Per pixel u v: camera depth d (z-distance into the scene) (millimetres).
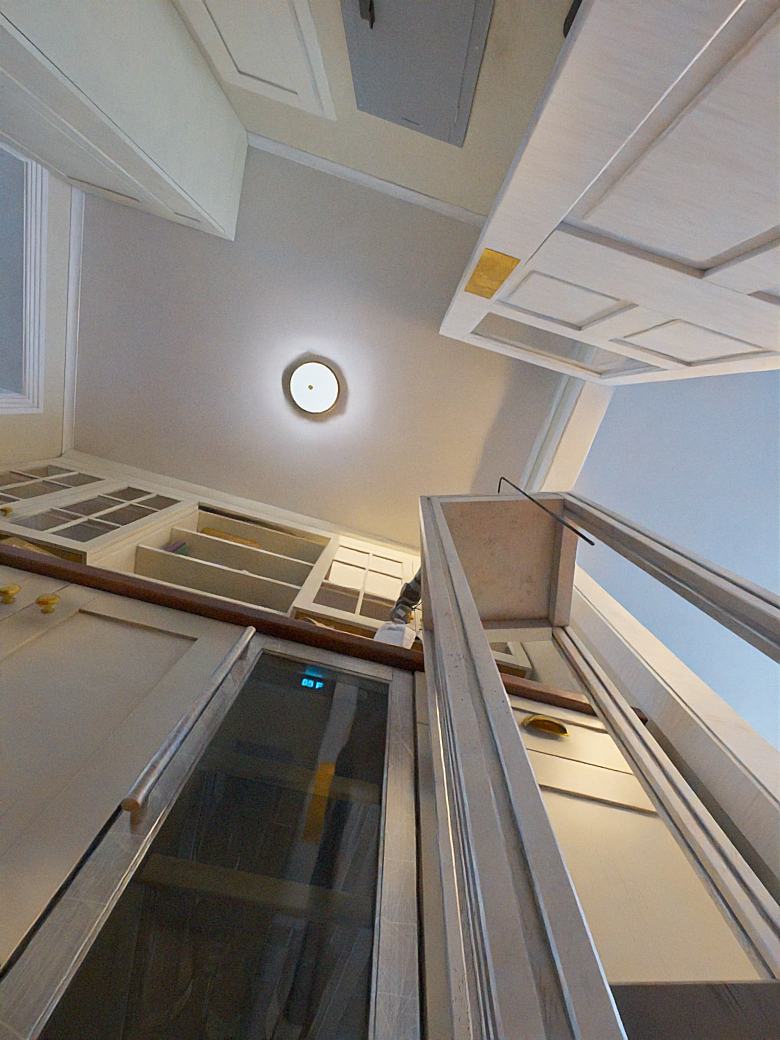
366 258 1865
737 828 682
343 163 1717
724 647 2498
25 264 1656
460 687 260
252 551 1870
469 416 2080
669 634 2471
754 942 359
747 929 367
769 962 344
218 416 2085
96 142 1220
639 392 2040
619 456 2139
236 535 2117
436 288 1901
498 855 163
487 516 777
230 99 1521
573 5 702
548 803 644
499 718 233
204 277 1891
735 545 2291
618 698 641
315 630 847
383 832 520
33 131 1286
